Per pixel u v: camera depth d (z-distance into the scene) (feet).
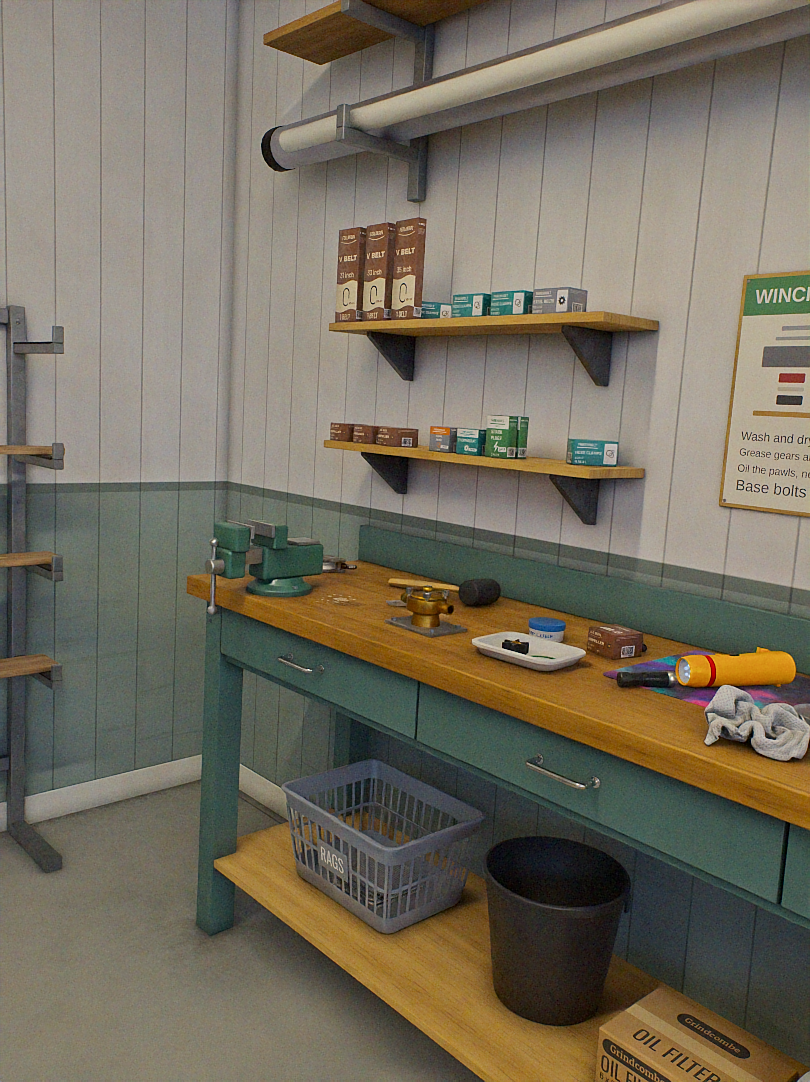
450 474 7.760
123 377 9.422
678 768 4.169
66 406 9.079
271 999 6.907
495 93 6.282
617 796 4.561
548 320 6.109
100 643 9.663
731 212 5.815
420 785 7.554
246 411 10.026
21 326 8.571
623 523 6.512
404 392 8.132
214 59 9.611
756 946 5.947
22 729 9.112
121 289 9.283
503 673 5.174
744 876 4.088
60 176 8.750
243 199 9.850
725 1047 5.136
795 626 5.557
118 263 9.227
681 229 6.073
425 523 8.017
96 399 9.267
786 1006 5.825
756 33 5.190
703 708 4.764
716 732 4.222
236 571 6.639
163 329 9.637
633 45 5.423
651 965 6.539
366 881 6.650
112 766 9.957
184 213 9.617
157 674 10.157
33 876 8.438
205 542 10.322
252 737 10.266
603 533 6.641
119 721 9.935
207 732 7.519
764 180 5.652
